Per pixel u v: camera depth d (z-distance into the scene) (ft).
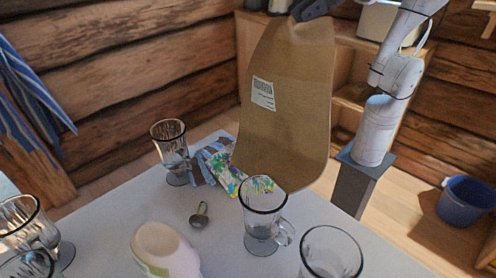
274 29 1.331
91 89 5.106
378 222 5.012
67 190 5.569
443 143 5.034
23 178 4.970
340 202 3.154
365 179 2.715
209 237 1.697
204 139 2.435
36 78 4.201
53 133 4.777
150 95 6.059
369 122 2.396
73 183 5.787
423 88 4.875
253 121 1.690
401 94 2.085
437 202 5.278
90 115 5.561
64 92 4.840
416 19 1.948
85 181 5.953
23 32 4.060
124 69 5.375
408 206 5.242
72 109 5.059
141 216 1.841
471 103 4.444
